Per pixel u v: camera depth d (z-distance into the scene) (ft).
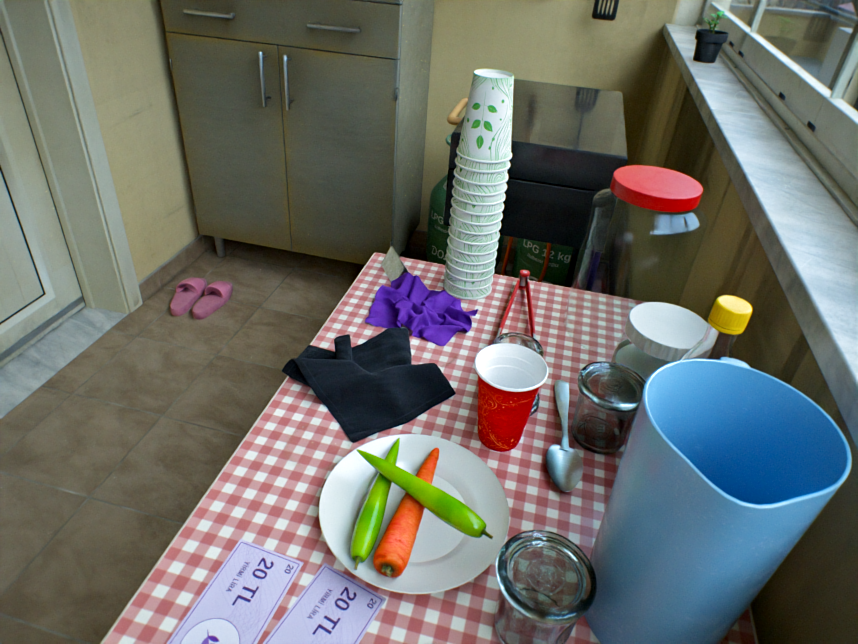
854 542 1.509
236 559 1.829
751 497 1.586
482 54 7.098
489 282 3.134
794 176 2.665
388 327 2.870
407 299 3.052
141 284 7.026
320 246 7.420
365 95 6.245
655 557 1.374
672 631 1.459
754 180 2.592
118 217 6.422
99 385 5.925
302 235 7.400
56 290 6.491
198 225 7.732
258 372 6.228
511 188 4.068
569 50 6.837
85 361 6.207
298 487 2.068
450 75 7.321
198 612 1.688
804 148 2.952
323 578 1.792
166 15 6.328
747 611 1.792
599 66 6.846
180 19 6.313
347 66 6.130
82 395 5.801
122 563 4.391
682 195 2.399
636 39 6.607
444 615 1.726
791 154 2.925
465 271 3.024
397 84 6.108
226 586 1.756
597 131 4.179
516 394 2.037
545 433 2.354
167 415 5.645
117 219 6.413
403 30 5.929
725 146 3.069
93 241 6.445
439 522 1.967
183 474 5.089
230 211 7.483
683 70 4.739
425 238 8.599
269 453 2.185
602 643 1.675
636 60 6.718
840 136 2.650
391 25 5.805
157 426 5.523
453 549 1.885
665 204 2.384
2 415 5.518
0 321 5.966
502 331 2.907
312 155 6.775
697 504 1.211
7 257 5.901
